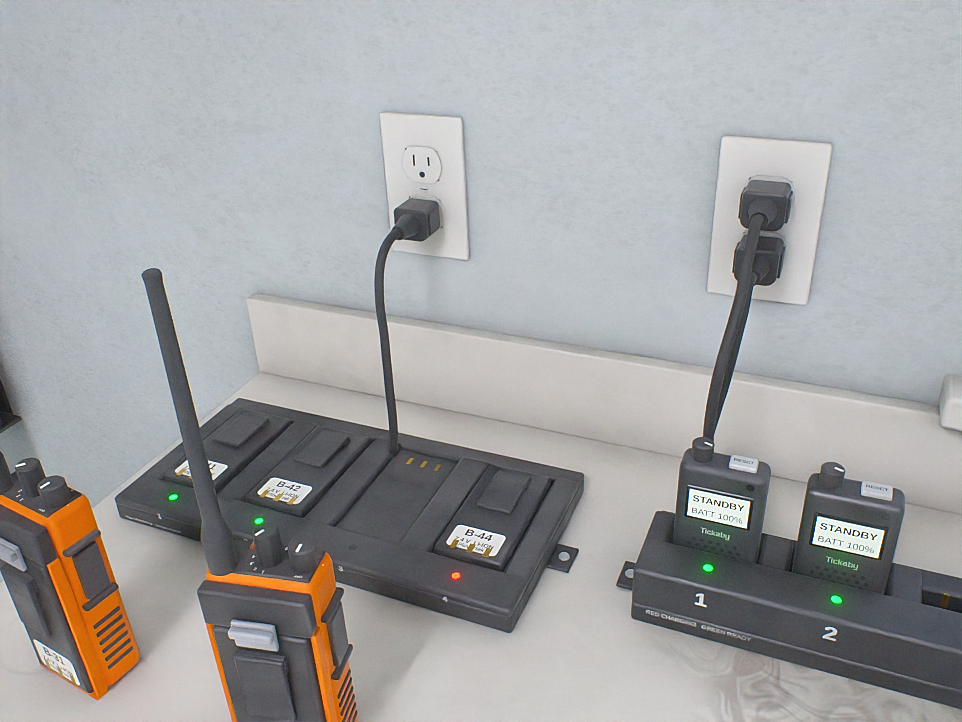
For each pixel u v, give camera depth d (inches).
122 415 39.04
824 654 19.83
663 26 22.23
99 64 30.11
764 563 20.84
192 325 34.45
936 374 23.65
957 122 20.64
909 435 24.11
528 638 21.34
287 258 30.86
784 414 25.32
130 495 25.59
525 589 21.99
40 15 30.13
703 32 21.92
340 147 27.80
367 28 25.50
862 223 22.57
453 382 29.69
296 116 27.91
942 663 18.65
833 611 19.44
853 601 19.67
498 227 26.89
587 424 28.29
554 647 21.06
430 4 24.40
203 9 27.41
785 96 21.87
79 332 37.47
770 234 23.37
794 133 22.19
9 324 39.19
